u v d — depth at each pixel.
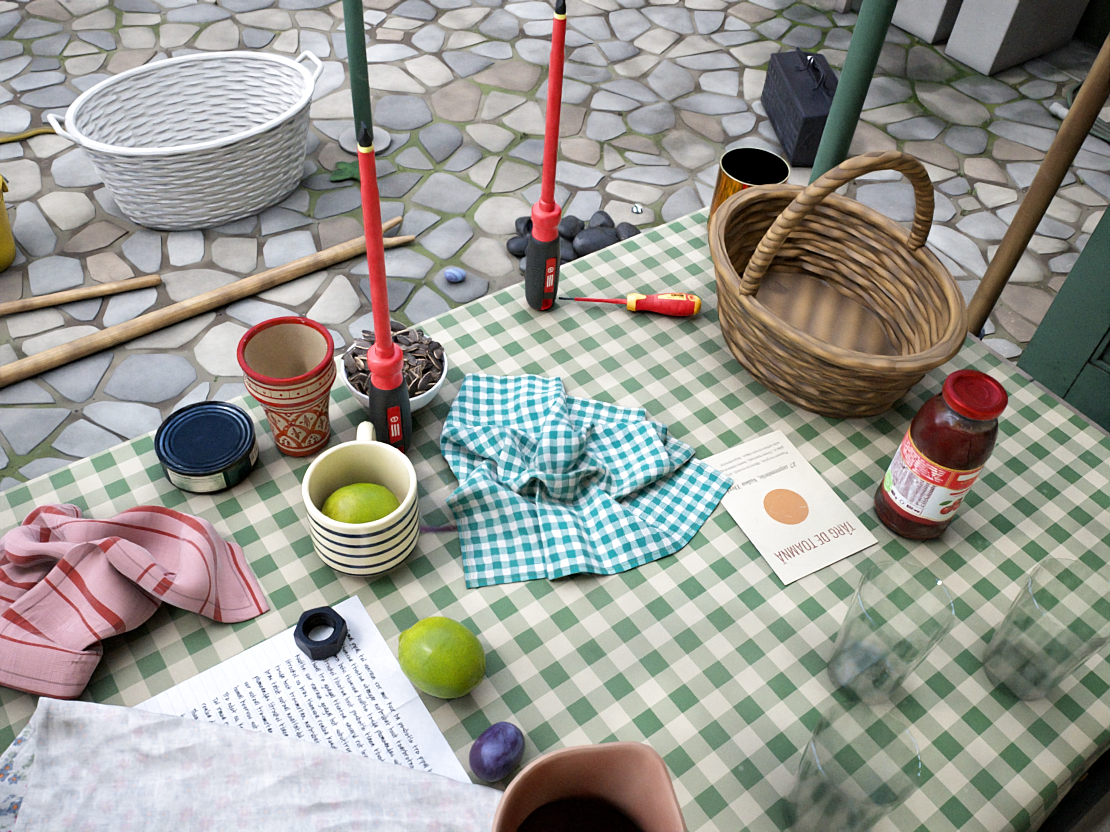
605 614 0.793
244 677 0.734
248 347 0.822
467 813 0.669
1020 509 0.900
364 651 0.755
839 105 1.327
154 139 2.408
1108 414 1.877
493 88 2.851
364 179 0.674
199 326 2.072
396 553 0.781
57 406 1.896
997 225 2.537
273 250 2.263
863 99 1.320
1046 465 0.940
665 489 0.886
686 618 0.796
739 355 1.000
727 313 0.988
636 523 0.837
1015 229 1.501
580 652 0.768
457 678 0.700
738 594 0.815
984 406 0.755
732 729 0.732
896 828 0.690
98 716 0.689
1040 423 0.979
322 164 2.516
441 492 0.867
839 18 3.329
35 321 2.046
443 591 0.797
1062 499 0.912
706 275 1.106
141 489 0.847
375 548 0.760
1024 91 3.058
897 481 0.835
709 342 1.029
